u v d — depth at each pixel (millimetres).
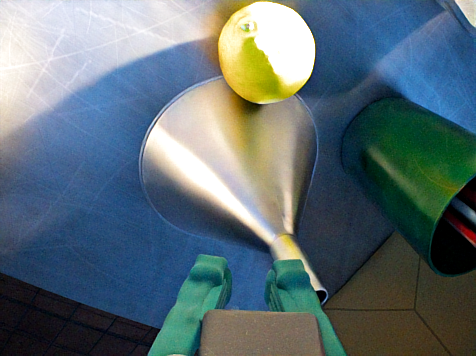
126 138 301
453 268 289
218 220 269
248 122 280
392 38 323
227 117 281
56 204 308
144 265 361
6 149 276
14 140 275
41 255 325
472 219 243
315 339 102
